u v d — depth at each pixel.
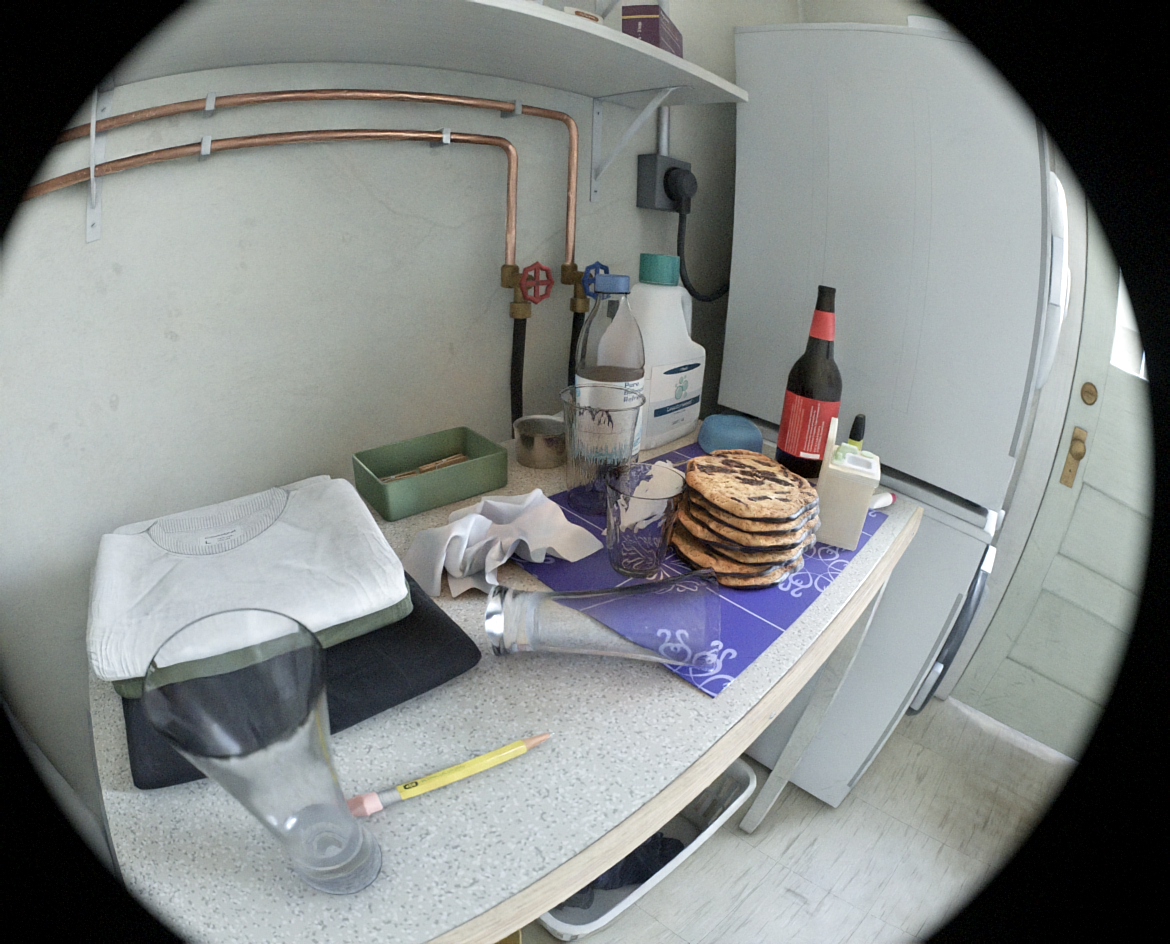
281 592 0.365
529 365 0.923
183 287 0.514
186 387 0.561
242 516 0.484
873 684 0.934
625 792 0.308
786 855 0.956
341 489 0.512
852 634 0.762
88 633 0.273
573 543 0.574
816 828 1.014
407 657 0.393
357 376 0.725
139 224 0.440
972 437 0.696
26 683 0.441
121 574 0.352
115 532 0.416
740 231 0.939
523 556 0.544
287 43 0.401
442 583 0.514
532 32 0.474
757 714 0.366
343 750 0.323
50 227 0.348
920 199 0.644
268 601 0.353
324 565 0.404
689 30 0.855
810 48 0.664
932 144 0.583
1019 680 1.108
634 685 0.400
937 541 0.784
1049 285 0.538
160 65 0.327
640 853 0.936
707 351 1.257
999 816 0.847
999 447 0.657
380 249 0.677
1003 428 0.645
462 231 0.748
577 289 0.852
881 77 0.593
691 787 0.314
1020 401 0.608
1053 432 0.944
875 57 0.580
